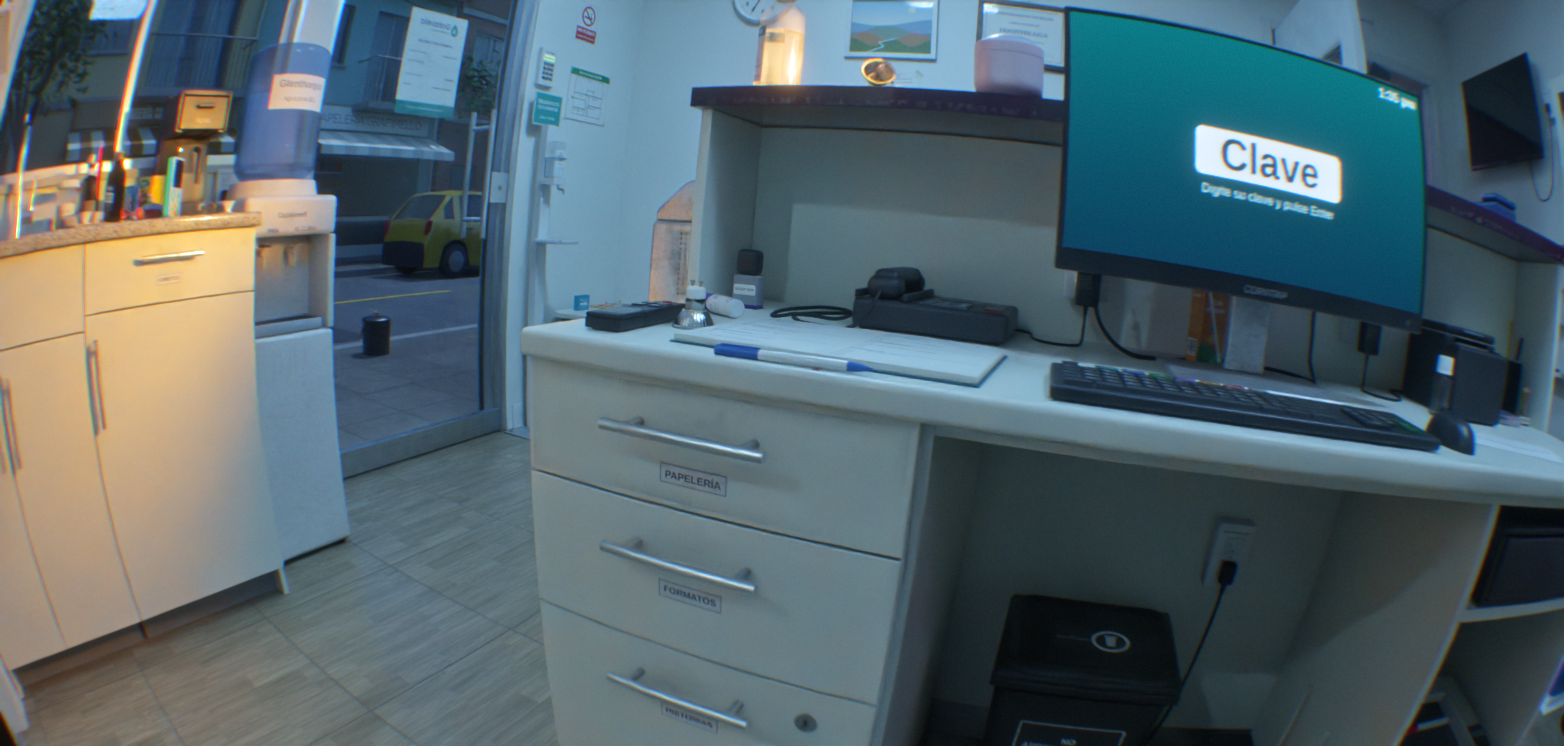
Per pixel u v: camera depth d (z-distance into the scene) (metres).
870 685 0.652
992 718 0.870
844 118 1.018
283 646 1.069
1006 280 1.066
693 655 0.726
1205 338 0.842
